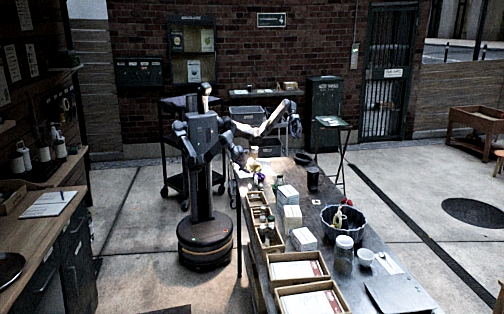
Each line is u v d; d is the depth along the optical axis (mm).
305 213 2184
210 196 3496
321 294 1499
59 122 3499
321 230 2011
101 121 5692
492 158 5930
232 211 4328
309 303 1452
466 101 6836
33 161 2863
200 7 5522
